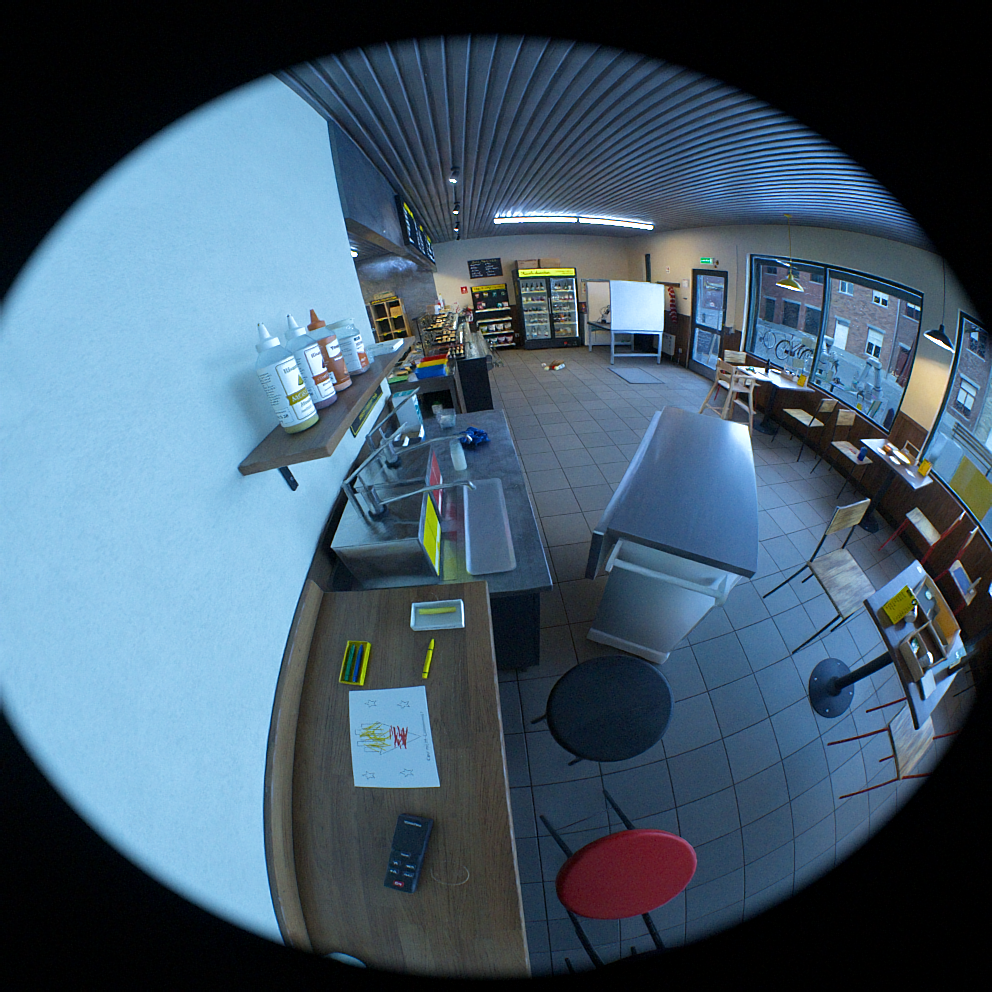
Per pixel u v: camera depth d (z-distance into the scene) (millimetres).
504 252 5043
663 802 746
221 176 186
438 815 303
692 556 805
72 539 150
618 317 4341
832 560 1045
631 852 297
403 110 420
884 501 1533
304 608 598
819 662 1000
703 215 2008
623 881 225
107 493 210
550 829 625
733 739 889
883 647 821
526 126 687
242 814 195
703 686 1164
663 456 1169
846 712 681
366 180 965
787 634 1217
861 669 674
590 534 2083
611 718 611
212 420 416
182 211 169
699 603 938
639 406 3549
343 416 568
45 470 113
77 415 152
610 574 1102
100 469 198
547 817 806
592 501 2331
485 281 5540
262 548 531
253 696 381
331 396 636
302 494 709
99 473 197
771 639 1233
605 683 689
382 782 351
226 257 346
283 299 595
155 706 191
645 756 964
